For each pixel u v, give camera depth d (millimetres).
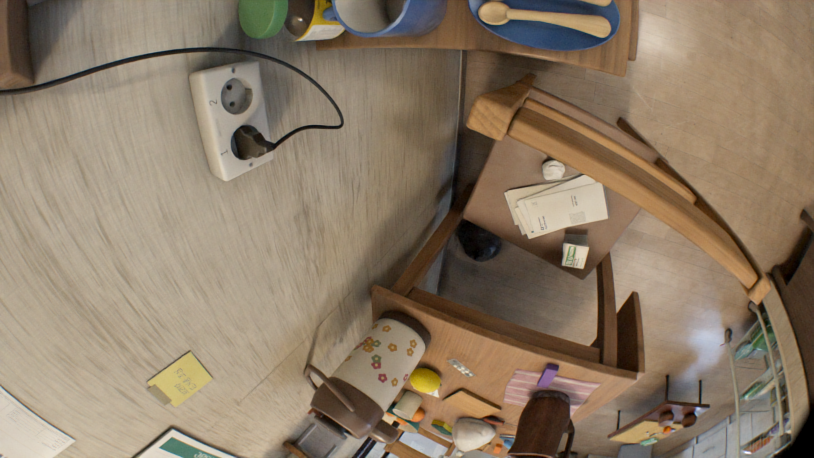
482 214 733
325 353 624
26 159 106
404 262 923
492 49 242
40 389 92
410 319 619
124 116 187
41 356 108
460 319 619
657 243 766
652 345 881
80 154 156
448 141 999
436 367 685
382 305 673
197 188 278
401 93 617
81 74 114
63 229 148
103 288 189
